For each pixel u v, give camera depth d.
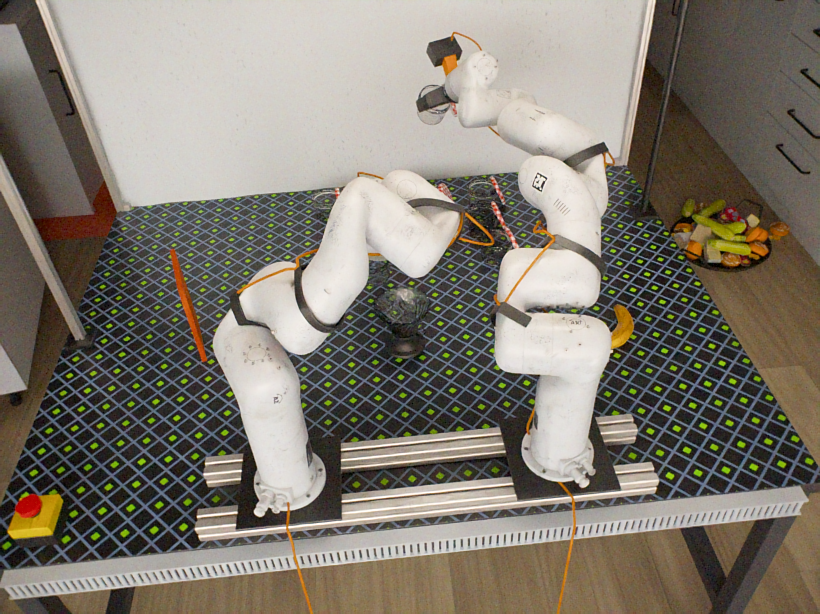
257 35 1.762
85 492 1.311
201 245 1.883
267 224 1.941
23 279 2.611
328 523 1.218
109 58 1.768
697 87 3.652
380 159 2.021
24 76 2.940
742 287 2.758
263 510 1.171
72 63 1.768
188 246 1.883
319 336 1.030
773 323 2.601
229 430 1.404
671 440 1.330
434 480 1.291
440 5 1.754
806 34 2.703
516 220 1.894
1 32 2.818
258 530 1.215
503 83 1.899
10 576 1.195
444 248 1.050
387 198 1.032
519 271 1.088
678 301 1.619
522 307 1.095
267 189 2.053
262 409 1.042
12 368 2.339
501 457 1.321
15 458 2.314
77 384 1.521
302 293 1.005
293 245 1.861
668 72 1.622
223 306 1.690
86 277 3.027
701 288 1.649
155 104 1.857
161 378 1.521
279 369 1.030
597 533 1.241
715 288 2.762
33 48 2.943
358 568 1.962
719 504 1.227
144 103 1.853
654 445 1.323
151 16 1.709
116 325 1.659
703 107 3.604
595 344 1.042
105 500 1.295
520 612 1.846
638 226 1.845
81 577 1.187
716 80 3.443
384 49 1.811
